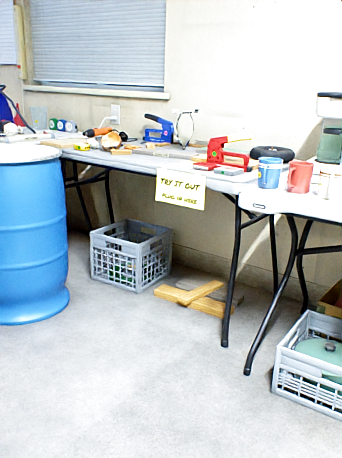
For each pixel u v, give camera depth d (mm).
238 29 2162
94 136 2480
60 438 1401
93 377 1690
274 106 2155
